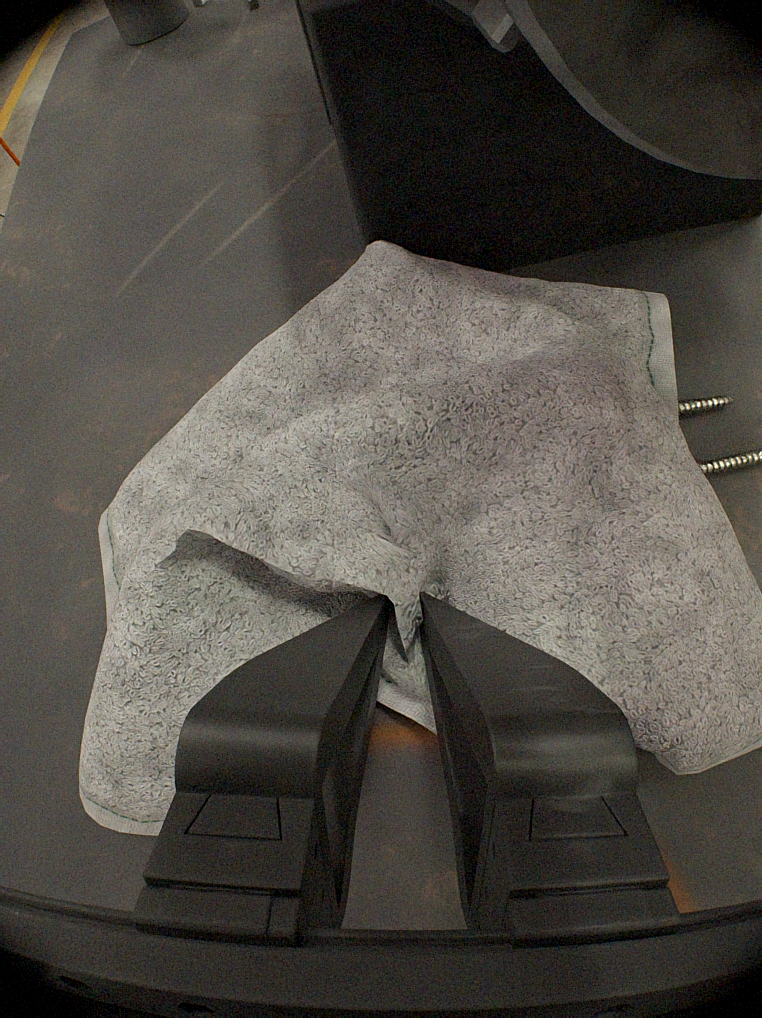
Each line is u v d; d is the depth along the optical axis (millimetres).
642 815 62
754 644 121
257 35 316
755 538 157
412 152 152
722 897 125
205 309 226
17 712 174
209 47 321
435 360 161
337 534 129
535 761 65
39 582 191
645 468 127
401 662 136
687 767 117
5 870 154
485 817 71
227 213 247
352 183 158
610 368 134
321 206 238
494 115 145
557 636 119
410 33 119
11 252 270
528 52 128
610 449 126
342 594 144
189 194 258
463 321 155
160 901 54
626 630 117
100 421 213
